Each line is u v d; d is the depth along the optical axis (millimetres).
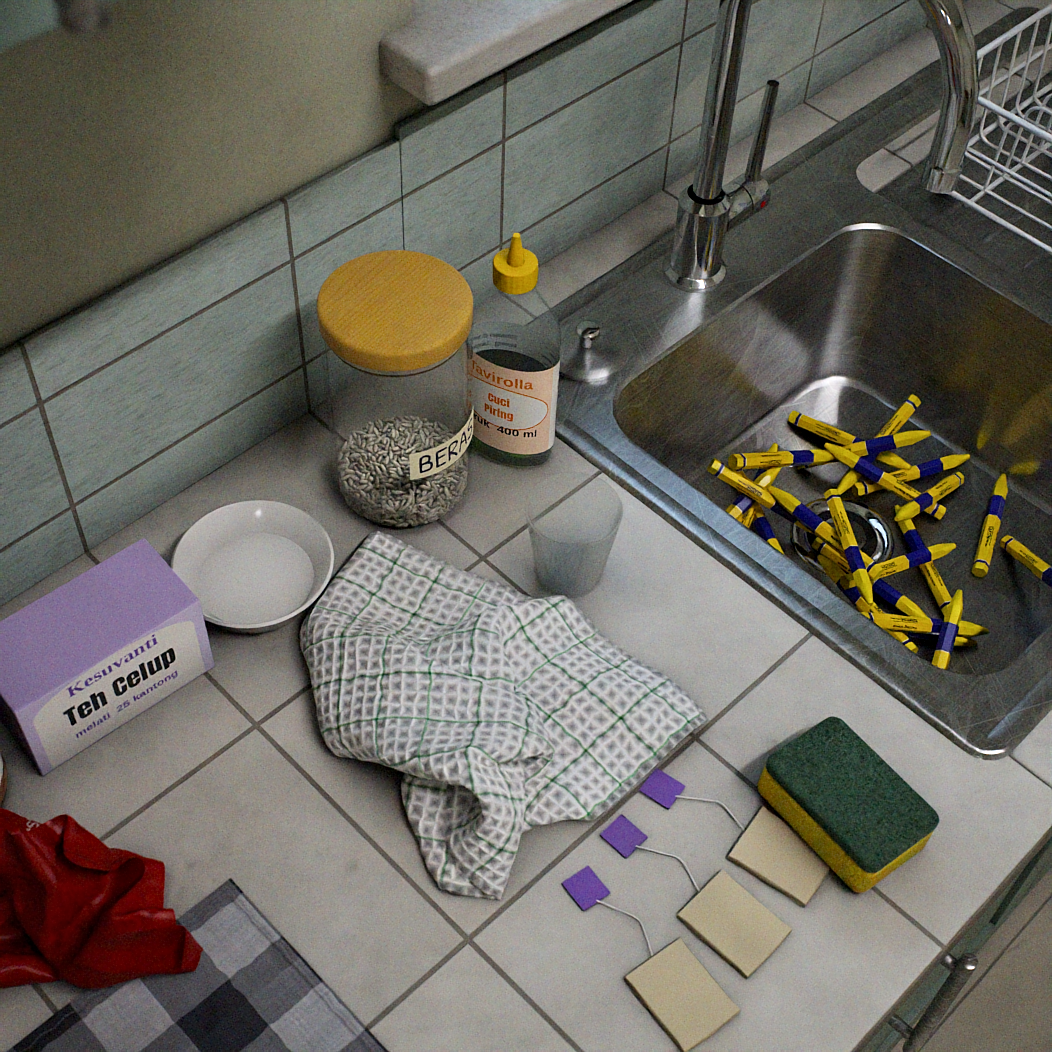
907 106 1401
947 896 892
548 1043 828
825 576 1259
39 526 985
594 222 1261
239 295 994
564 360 1158
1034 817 928
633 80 1178
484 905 879
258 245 978
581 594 1027
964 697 981
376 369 926
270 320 1032
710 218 1170
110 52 811
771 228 1279
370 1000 840
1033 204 1320
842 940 872
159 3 815
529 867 896
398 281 957
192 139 892
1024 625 1233
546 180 1173
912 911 885
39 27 386
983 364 1291
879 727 967
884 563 1231
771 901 887
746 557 1048
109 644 898
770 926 871
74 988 838
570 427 1121
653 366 1175
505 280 969
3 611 1002
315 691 949
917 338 1331
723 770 943
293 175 974
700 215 1169
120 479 1016
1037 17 1291
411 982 848
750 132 1363
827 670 994
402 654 929
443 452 1000
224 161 922
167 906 872
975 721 969
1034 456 1299
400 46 951
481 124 1072
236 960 851
